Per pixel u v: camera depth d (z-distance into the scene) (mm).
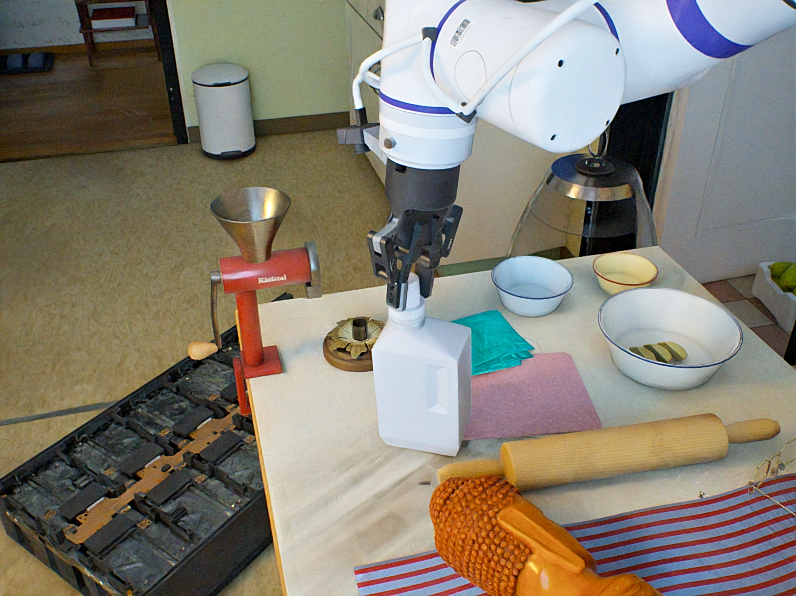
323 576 828
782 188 2608
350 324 1160
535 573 731
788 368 1116
